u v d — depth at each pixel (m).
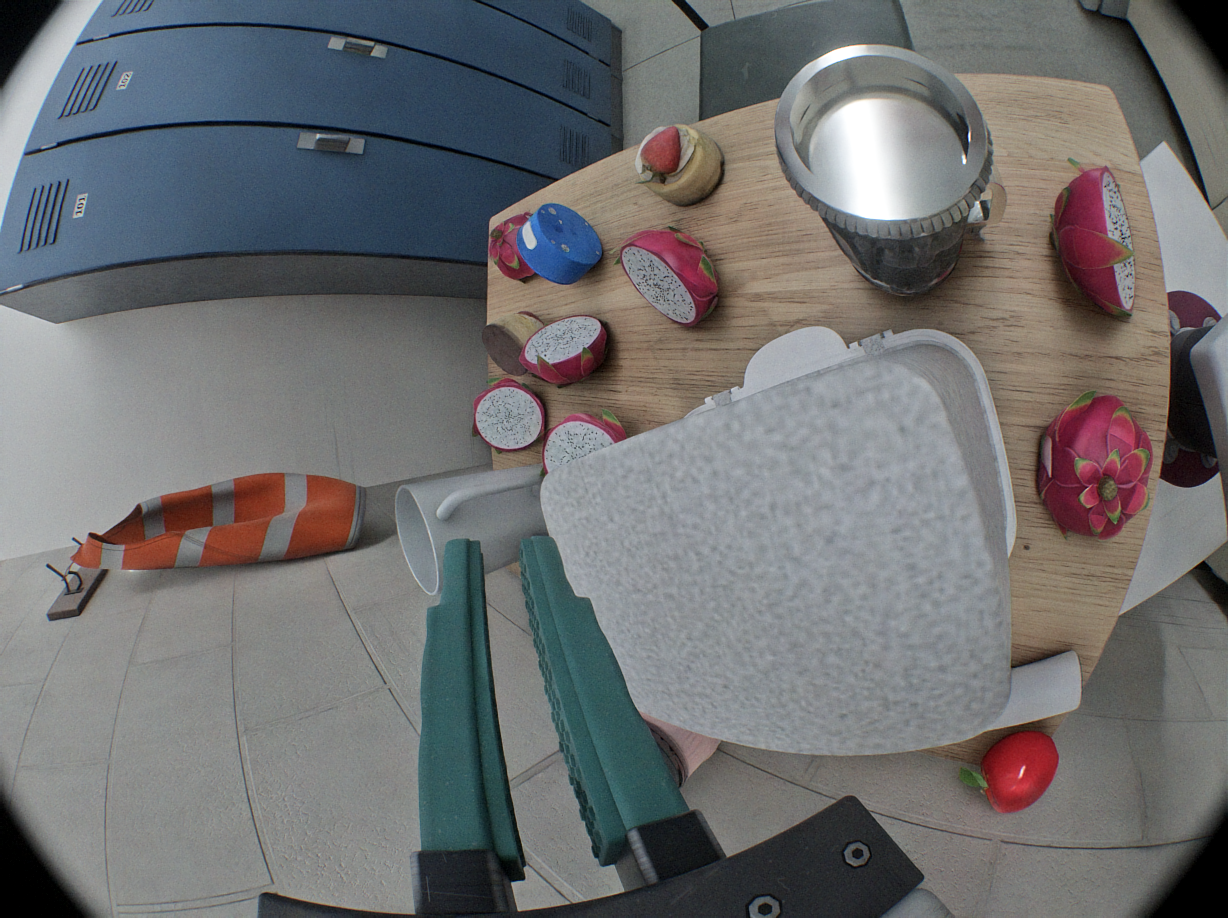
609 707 0.067
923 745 0.102
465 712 0.061
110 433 0.523
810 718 0.137
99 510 0.492
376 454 1.208
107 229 0.260
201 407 0.758
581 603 0.098
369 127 0.636
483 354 1.465
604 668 0.077
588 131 1.101
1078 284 0.128
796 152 0.130
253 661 0.352
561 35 0.927
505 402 0.510
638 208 0.389
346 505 0.724
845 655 0.124
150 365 0.611
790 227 0.290
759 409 0.131
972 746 0.208
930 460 0.096
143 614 0.336
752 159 0.296
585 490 0.198
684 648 0.177
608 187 0.411
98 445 0.490
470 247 0.904
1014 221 0.167
